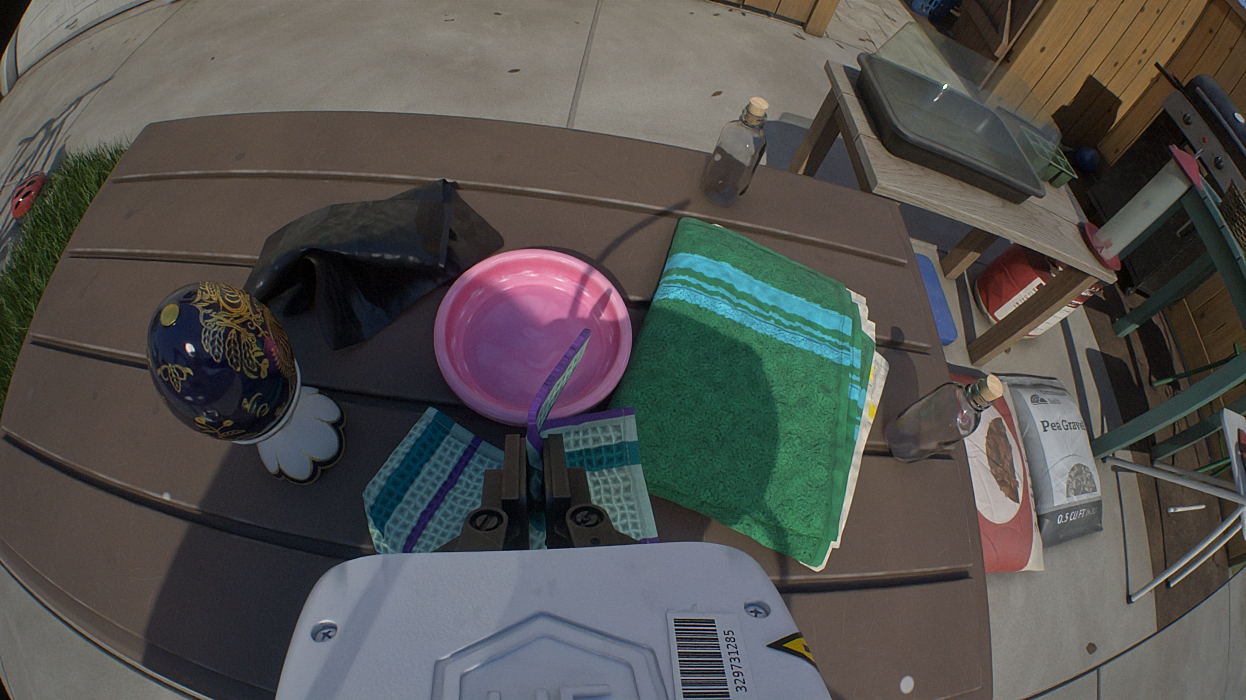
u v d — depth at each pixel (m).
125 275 0.277
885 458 0.349
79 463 0.208
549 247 0.370
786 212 0.444
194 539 0.222
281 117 0.382
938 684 0.277
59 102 0.968
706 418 0.301
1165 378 1.375
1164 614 0.972
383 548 0.247
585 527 0.131
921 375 0.393
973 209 0.719
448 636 0.076
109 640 0.173
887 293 0.427
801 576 0.297
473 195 0.379
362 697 0.062
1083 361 1.347
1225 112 0.929
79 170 0.784
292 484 0.255
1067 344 1.359
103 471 0.214
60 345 0.239
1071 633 0.893
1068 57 1.715
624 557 0.101
